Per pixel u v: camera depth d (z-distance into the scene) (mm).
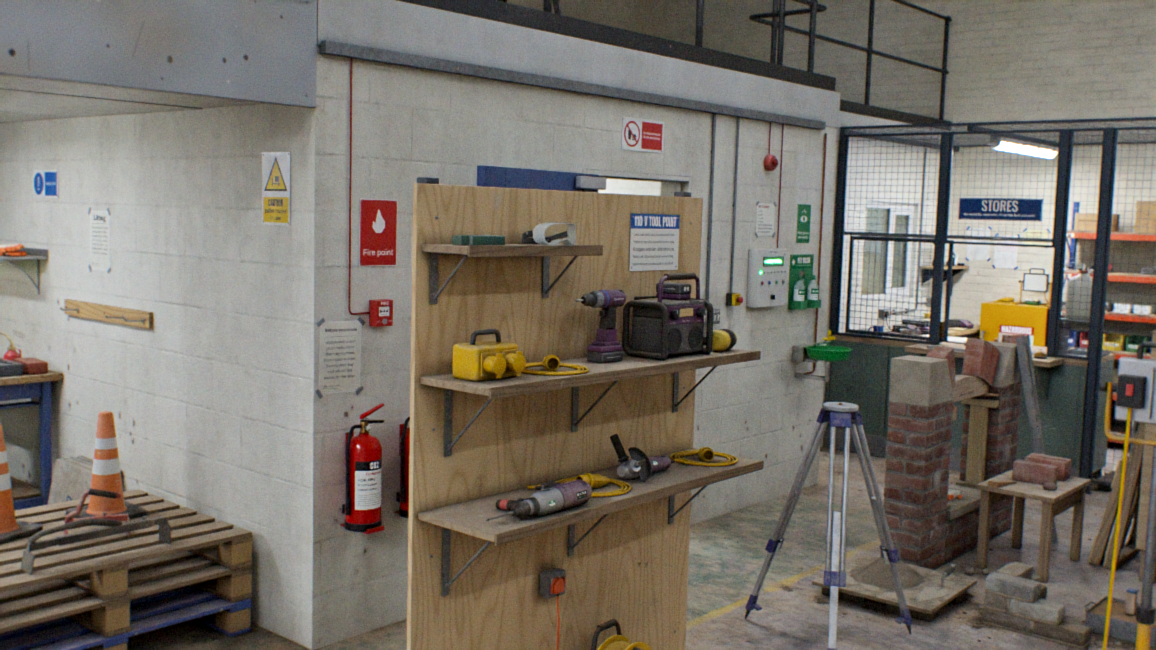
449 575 3552
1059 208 7757
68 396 5960
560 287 3840
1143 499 5781
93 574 4360
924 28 10632
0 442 4590
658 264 4242
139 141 5321
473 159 5076
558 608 3879
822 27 11328
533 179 5154
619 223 4052
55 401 6065
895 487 5836
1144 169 9447
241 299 4826
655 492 3777
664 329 3906
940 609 5335
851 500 7368
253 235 4740
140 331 5416
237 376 4880
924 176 10030
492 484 3671
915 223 10065
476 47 5014
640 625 4363
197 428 5122
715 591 5498
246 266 4787
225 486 4993
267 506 4784
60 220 5906
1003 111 10190
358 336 4668
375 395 4765
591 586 4111
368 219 4652
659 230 4229
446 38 4877
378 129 4656
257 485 4825
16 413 6403
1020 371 6659
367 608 4833
